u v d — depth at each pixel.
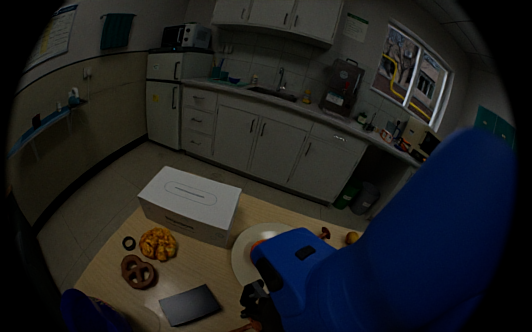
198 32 1.175
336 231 0.418
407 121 1.334
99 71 0.752
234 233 0.352
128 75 1.121
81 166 0.893
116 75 0.973
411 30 0.751
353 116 1.492
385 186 1.410
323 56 1.322
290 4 0.891
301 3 0.862
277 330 0.092
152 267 0.216
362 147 1.167
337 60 1.076
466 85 0.619
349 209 1.652
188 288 0.223
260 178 1.658
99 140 1.067
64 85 0.435
